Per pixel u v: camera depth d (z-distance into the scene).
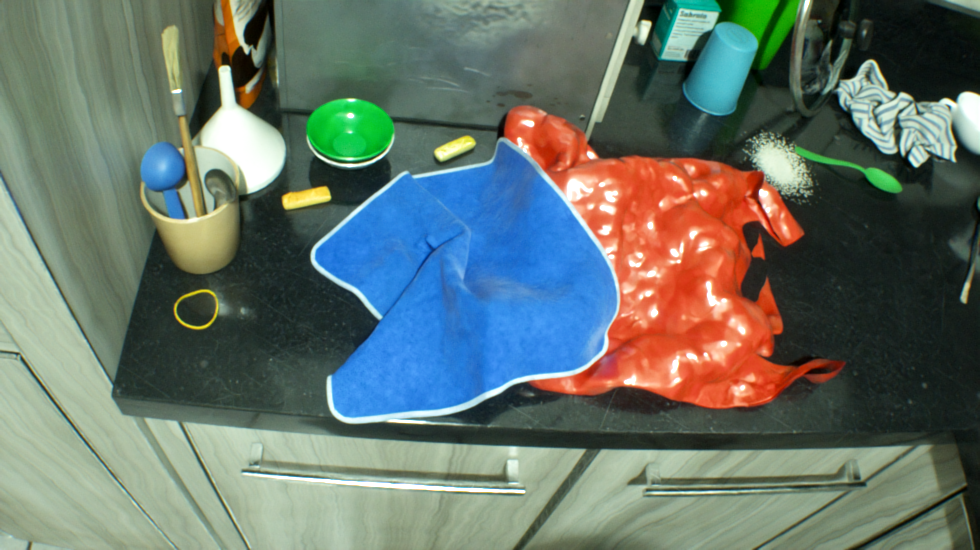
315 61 0.717
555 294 0.606
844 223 0.795
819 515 0.945
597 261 0.629
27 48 0.375
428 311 0.631
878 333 0.710
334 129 0.739
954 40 0.987
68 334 0.505
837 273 0.749
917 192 0.850
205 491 0.825
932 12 0.949
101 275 0.535
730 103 0.858
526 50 0.709
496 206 0.709
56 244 0.448
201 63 0.765
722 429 0.625
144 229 0.634
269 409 0.581
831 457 0.748
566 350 0.592
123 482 0.782
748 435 0.628
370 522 0.898
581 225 0.646
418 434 0.611
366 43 0.701
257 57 0.733
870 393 0.666
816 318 0.710
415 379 0.611
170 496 0.814
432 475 0.751
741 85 0.843
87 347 0.518
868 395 0.665
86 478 0.780
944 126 0.861
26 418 0.642
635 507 0.856
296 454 0.709
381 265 0.660
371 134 0.742
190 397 0.575
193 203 0.634
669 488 0.715
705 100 0.857
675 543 1.013
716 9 0.856
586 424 0.612
